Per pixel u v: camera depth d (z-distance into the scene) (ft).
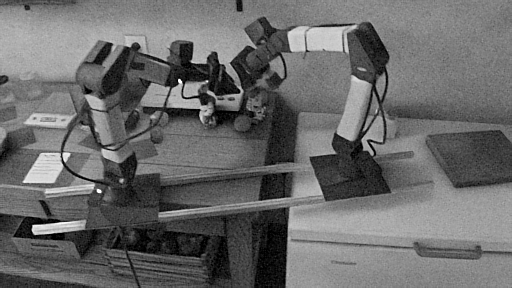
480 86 5.196
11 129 4.873
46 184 4.101
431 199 4.070
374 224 3.821
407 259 3.930
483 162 4.335
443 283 4.114
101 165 4.341
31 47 5.530
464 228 3.761
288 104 5.681
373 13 4.789
